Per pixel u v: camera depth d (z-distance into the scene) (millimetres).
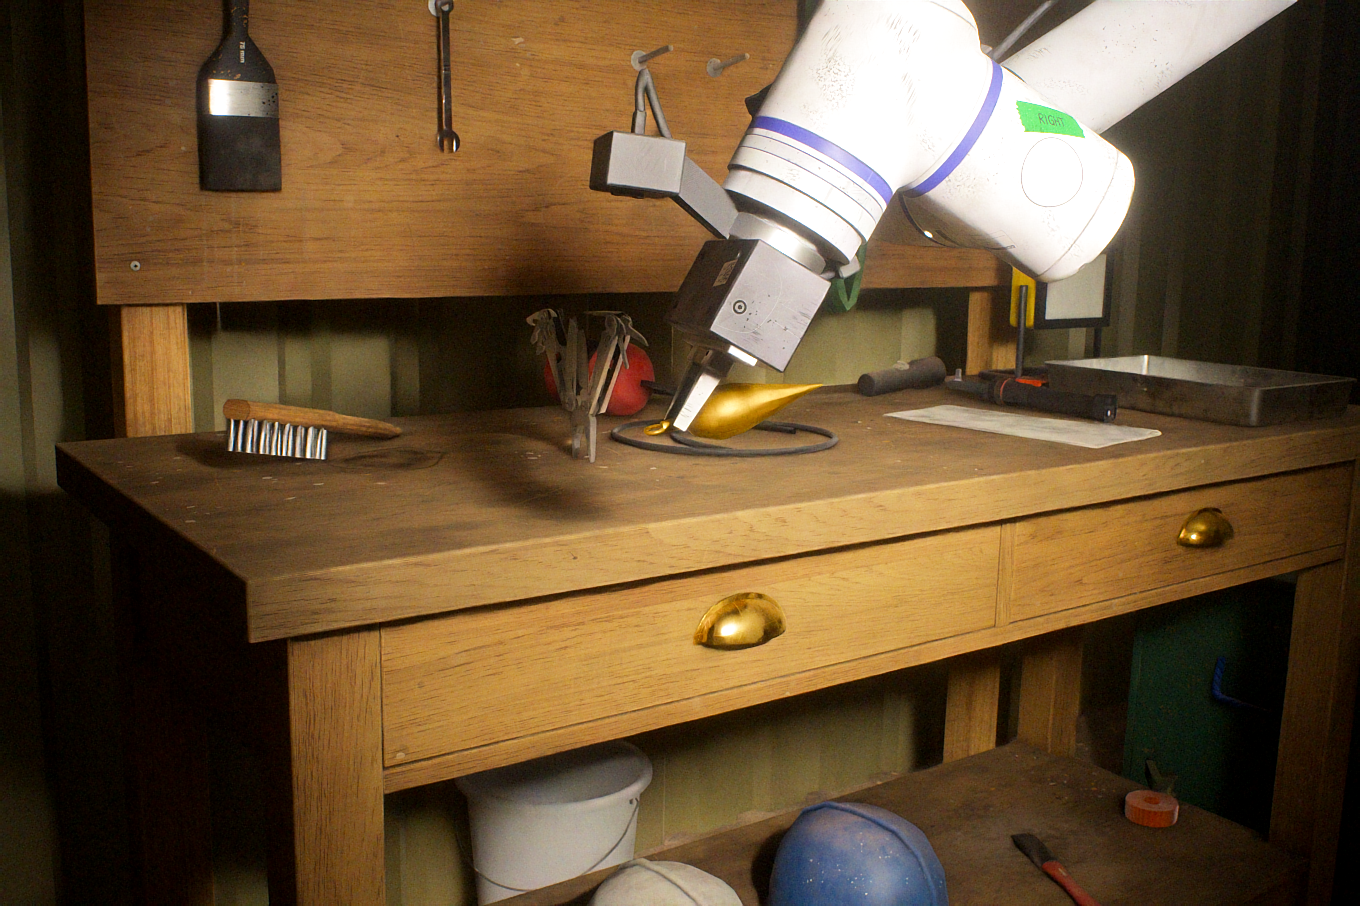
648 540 1070
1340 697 1854
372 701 995
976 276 2140
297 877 982
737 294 782
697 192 821
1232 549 1643
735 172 828
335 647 971
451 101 1555
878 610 1297
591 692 1115
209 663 1162
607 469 1294
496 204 1634
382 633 996
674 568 1089
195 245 1435
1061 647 2233
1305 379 1813
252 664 1061
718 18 1780
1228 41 1017
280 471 1252
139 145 1386
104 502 1211
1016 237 859
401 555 954
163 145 1400
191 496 1136
